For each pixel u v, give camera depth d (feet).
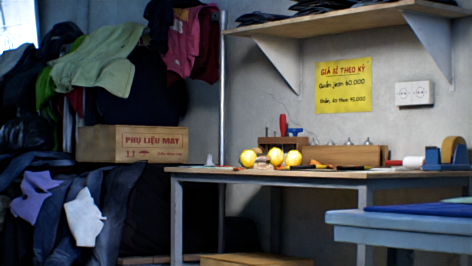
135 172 12.330
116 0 17.324
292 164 11.166
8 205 14.196
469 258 10.202
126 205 12.194
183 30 13.339
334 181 9.571
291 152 11.200
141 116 14.578
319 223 12.547
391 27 11.506
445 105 10.759
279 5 13.343
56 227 12.450
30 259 12.886
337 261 12.232
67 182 12.678
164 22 13.284
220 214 12.766
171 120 14.925
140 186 12.383
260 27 11.894
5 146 14.892
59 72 14.811
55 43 16.734
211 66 13.256
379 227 3.586
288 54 12.811
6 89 16.813
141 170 12.364
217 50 13.129
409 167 10.753
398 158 11.374
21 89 16.303
